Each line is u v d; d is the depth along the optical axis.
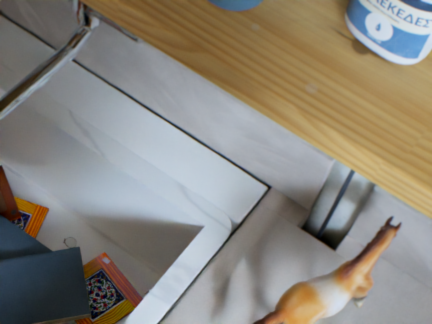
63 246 1.388
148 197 1.223
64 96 1.266
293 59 0.740
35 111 1.254
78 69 1.287
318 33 0.752
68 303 1.293
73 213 1.413
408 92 0.727
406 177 0.692
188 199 1.195
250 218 1.184
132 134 1.239
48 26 1.272
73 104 1.260
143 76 1.209
